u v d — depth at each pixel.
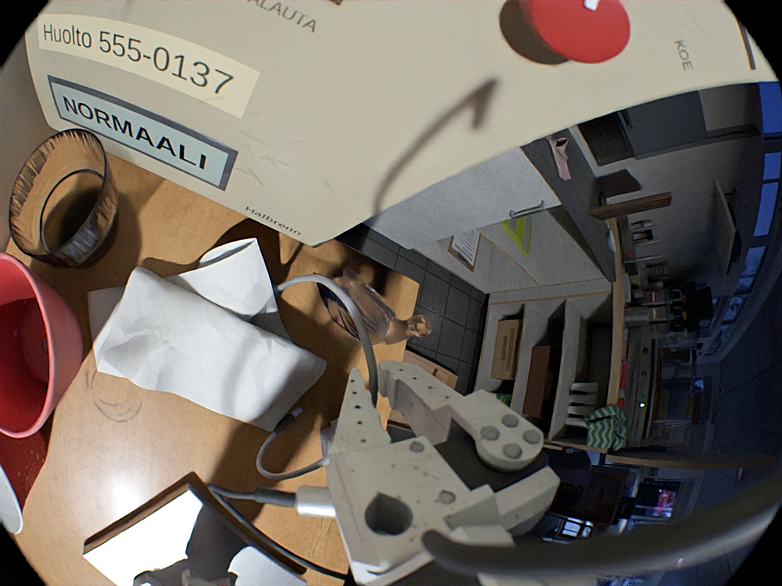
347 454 0.079
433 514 0.060
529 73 0.061
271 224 0.200
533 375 1.469
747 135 0.336
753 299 1.192
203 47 0.064
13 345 0.084
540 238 1.508
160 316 0.167
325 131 0.105
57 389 0.081
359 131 0.103
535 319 1.595
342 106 0.092
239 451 0.217
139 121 0.099
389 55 0.068
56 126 0.086
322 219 0.178
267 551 0.208
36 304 0.111
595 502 2.076
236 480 0.209
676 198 0.965
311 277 0.168
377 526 0.075
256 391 0.210
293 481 0.241
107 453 0.141
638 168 0.955
